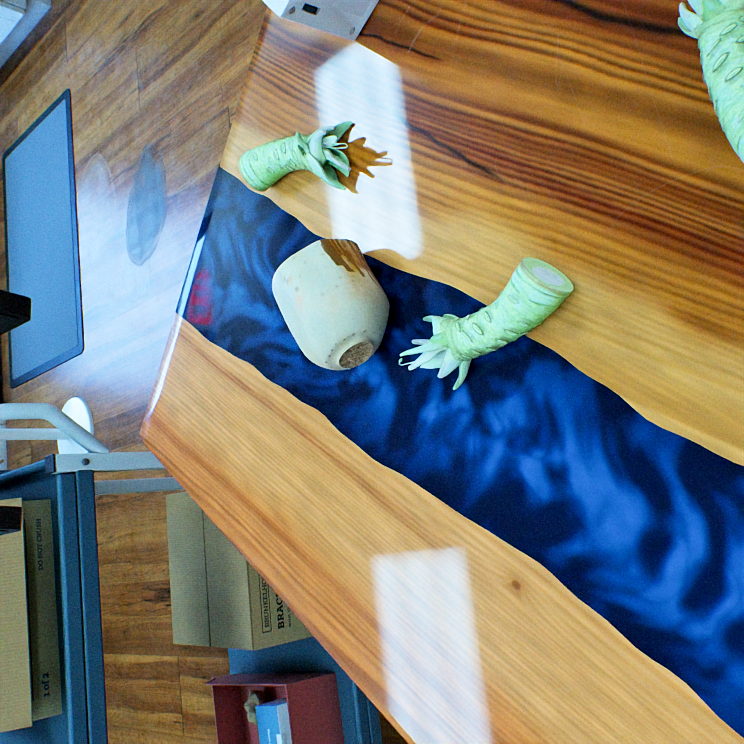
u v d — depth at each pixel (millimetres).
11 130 3099
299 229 654
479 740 503
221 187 735
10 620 1055
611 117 463
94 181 2587
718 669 404
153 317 2284
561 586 469
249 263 699
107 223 2509
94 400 2504
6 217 3075
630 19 458
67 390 2638
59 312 2701
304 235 649
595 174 468
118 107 2501
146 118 2375
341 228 619
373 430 583
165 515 2182
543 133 495
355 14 596
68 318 2651
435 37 562
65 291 2678
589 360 464
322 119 642
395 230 579
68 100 2748
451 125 547
